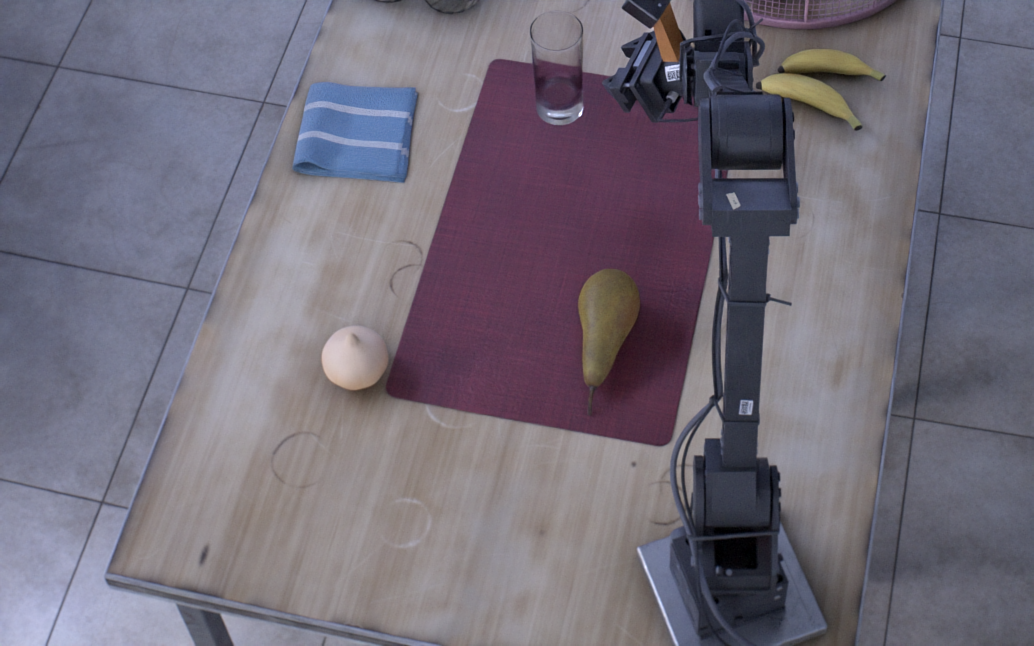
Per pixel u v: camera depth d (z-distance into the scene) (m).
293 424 2.090
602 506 2.032
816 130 2.378
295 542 1.995
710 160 1.670
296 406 2.105
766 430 2.097
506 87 2.414
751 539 1.911
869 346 2.171
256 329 2.171
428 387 2.124
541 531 2.011
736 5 2.156
